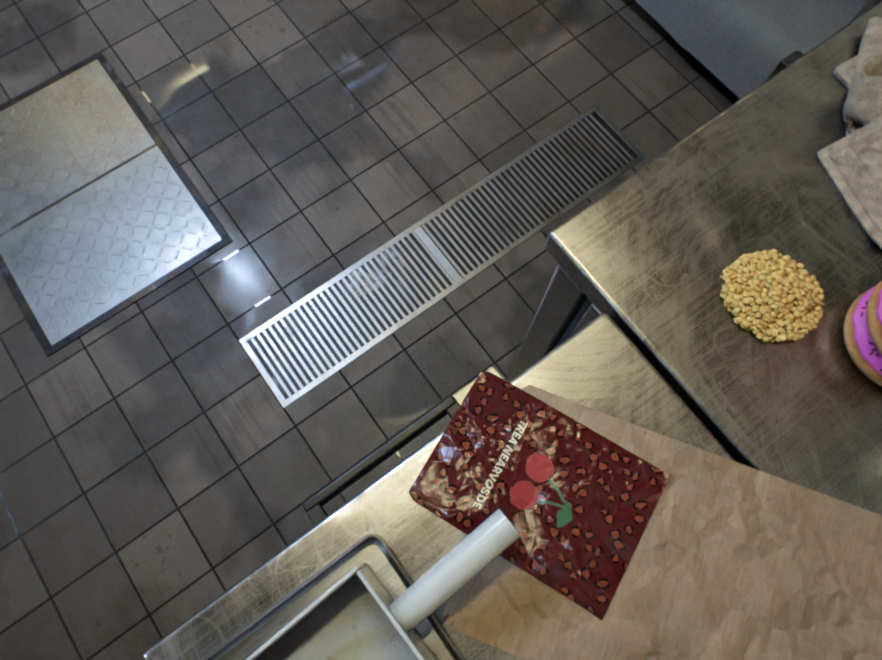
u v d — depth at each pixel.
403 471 0.524
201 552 1.261
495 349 1.387
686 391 0.546
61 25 1.678
